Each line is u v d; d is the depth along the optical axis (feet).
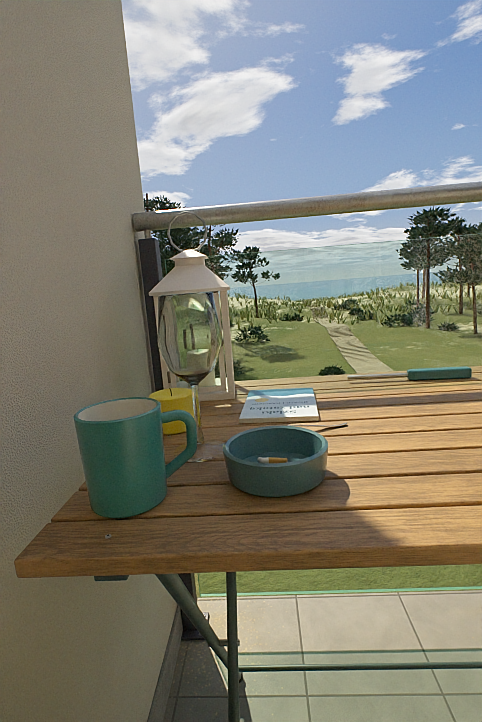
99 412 1.401
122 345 2.727
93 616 2.053
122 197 2.926
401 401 2.209
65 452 1.882
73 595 1.869
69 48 2.206
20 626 1.477
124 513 1.246
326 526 1.141
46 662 1.623
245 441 1.573
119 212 2.841
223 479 1.469
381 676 3.174
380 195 2.962
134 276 3.085
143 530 1.191
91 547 1.129
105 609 2.197
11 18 1.673
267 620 3.788
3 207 1.539
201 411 2.311
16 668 1.440
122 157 2.984
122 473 1.221
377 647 3.425
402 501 1.237
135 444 1.222
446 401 2.159
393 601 3.895
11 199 1.593
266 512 1.249
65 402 1.912
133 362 2.930
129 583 2.571
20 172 1.666
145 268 3.148
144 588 2.847
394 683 3.111
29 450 1.603
